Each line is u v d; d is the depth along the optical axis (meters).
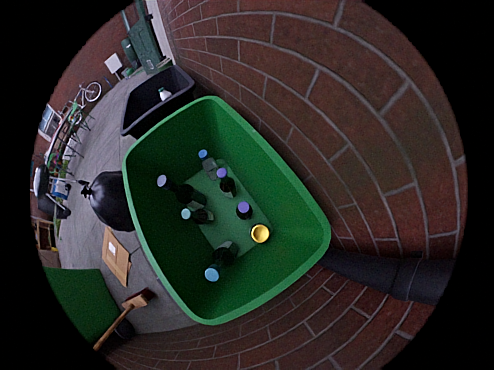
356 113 0.114
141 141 0.279
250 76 0.239
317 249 0.218
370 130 0.109
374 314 0.074
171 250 0.273
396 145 0.080
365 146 0.132
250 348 0.172
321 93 0.142
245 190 0.589
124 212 0.344
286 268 0.232
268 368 0.082
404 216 0.096
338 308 0.167
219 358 0.144
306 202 0.240
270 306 0.349
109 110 0.893
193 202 0.435
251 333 0.241
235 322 0.335
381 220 0.153
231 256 0.354
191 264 0.309
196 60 0.357
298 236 0.324
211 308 0.210
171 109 0.387
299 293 0.330
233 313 0.178
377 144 0.110
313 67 0.115
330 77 0.108
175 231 0.349
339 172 0.215
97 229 0.483
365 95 0.083
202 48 0.256
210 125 0.422
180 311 0.415
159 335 0.291
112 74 1.008
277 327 0.225
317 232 0.247
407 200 0.086
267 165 0.294
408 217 0.087
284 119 0.264
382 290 0.083
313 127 0.208
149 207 0.290
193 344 0.226
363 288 0.160
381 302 0.084
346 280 0.232
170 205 0.417
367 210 0.183
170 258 0.249
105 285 0.345
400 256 0.107
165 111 0.375
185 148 0.437
